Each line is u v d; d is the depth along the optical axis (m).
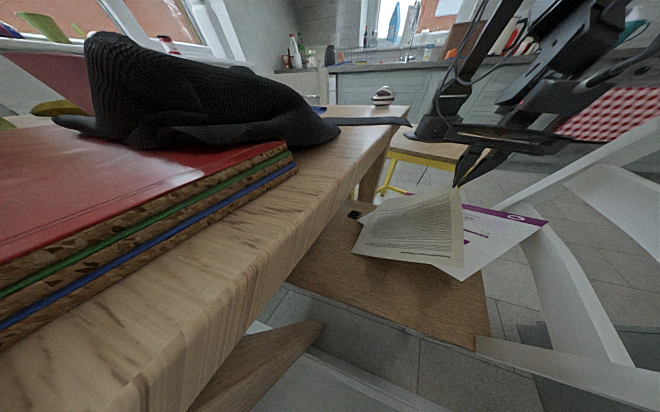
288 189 0.079
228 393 0.097
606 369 0.127
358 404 0.320
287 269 0.066
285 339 0.238
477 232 0.276
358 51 1.388
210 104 0.068
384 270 0.329
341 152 0.119
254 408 0.214
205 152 0.076
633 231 0.165
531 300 0.650
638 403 0.109
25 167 0.066
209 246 0.052
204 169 0.061
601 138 1.069
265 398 0.240
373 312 0.270
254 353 0.157
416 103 1.292
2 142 0.101
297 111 0.093
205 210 0.058
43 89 0.596
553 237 0.230
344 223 0.442
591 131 1.057
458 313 0.265
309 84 0.581
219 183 0.063
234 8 1.005
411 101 1.296
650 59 0.812
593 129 1.047
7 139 0.108
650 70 0.837
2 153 0.083
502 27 0.325
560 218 1.021
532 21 0.182
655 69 0.830
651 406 0.105
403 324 0.256
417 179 1.470
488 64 0.990
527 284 0.700
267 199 0.072
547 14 0.169
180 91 0.067
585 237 0.896
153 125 0.077
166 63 0.056
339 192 0.093
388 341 0.558
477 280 0.308
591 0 0.153
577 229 0.944
